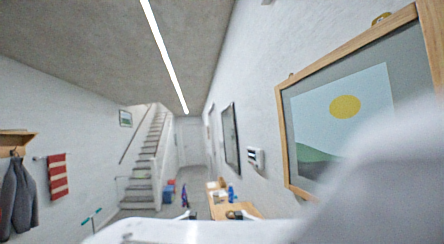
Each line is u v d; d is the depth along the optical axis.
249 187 0.861
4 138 0.890
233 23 0.826
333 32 0.255
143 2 0.682
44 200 1.130
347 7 0.223
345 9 0.227
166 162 3.268
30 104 1.096
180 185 3.401
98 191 1.859
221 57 1.258
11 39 0.794
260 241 0.068
